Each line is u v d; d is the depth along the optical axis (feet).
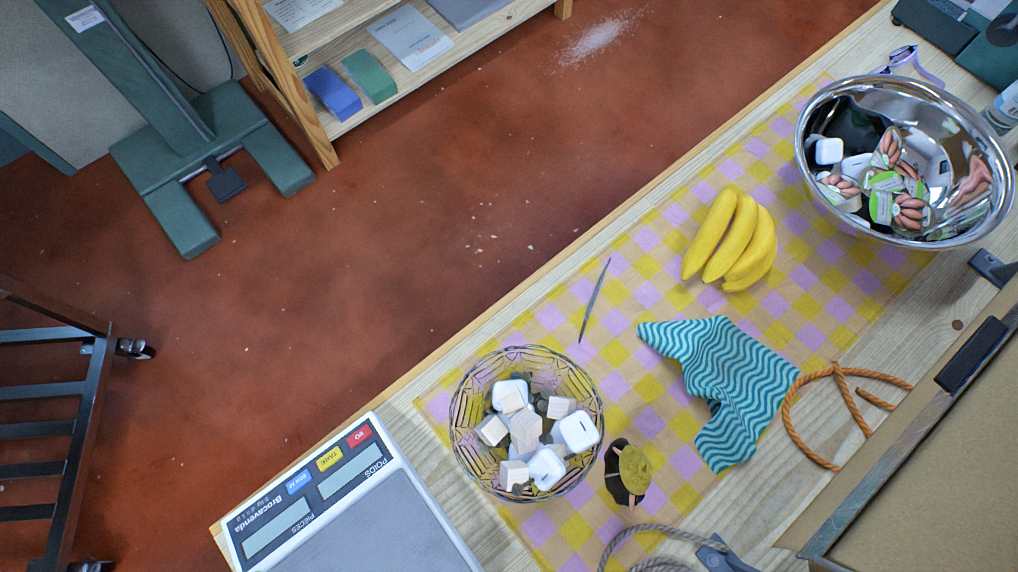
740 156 3.166
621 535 2.354
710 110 7.024
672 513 2.417
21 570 4.944
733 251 2.628
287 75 5.254
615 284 2.847
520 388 2.466
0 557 4.985
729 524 2.403
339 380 5.634
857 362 2.692
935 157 2.996
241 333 5.829
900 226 2.846
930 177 3.012
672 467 2.493
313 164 6.677
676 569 2.287
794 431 2.531
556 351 2.705
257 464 5.309
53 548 4.417
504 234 6.308
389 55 6.763
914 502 1.689
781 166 3.140
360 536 2.111
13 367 5.676
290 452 5.354
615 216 3.010
